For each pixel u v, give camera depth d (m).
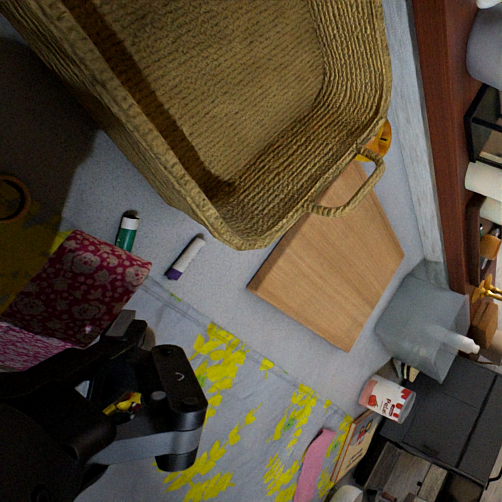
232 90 0.387
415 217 0.918
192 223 0.408
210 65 0.359
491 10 0.548
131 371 0.190
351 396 0.952
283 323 0.607
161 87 0.329
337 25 0.441
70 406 0.148
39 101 0.271
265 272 0.514
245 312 0.524
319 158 0.452
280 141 0.453
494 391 1.282
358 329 0.810
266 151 0.443
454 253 0.947
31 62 0.261
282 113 0.452
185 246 0.410
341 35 0.450
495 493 1.611
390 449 1.252
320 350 0.739
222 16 0.353
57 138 0.287
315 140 0.463
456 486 1.153
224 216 0.393
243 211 0.404
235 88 0.389
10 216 0.274
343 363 0.848
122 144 0.303
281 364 0.641
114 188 0.332
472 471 1.172
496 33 0.539
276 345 0.611
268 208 0.411
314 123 0.474
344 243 0.647
